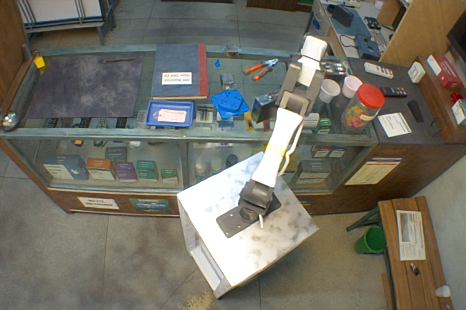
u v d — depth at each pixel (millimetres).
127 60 1132
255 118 1034
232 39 2698
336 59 1265
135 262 1562
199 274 1579
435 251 1330
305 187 1488
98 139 956
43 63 1069
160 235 1672
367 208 1798
